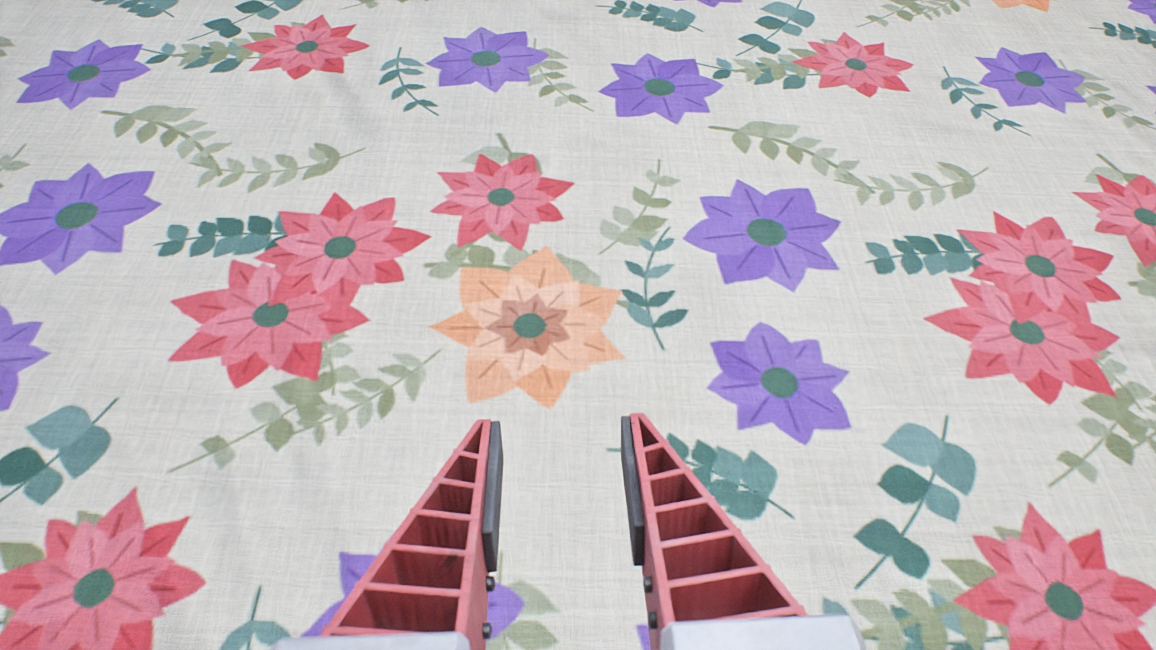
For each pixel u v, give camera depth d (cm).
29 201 41.5
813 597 29.5
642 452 16.2
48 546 29.6
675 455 16.1
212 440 32.8
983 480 32.9
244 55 50.7
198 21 53.2
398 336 36.6
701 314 38.1
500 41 52.7
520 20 54.5
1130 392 36.0
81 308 37.0
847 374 36.1
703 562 14.2
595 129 47.0
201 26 52.8
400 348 36.2
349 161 44.4
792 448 33.6
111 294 37.6
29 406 33.5
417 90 48.9
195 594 28.7
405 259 39.7
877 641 28.5
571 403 34.6
